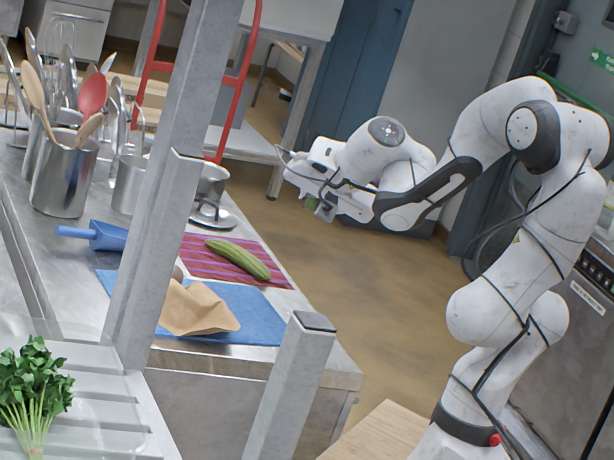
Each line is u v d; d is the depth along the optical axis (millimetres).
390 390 4623
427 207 2333
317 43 5776
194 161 1482
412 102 5846
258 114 7540
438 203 2315
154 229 1528
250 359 2372
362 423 2469
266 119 7486
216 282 2641
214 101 1565
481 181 5964
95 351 1602
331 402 2466
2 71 5178
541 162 2031
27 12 7501
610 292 3694
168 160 1503
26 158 2879
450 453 2278
